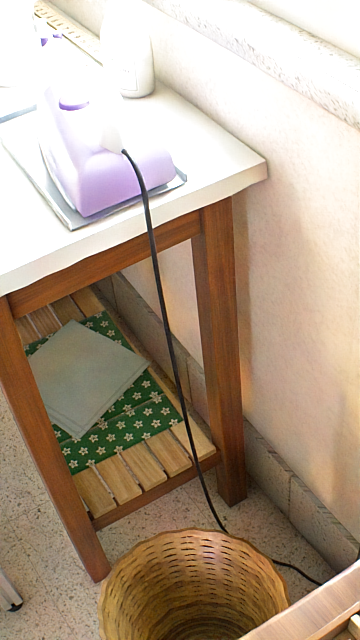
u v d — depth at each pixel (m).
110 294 1.728
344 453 1.045
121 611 1.007
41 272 0.749
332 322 0.917
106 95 0.712
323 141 0.771
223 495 1.355
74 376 1.327
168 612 1.146
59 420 1.253
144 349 1.658
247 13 0.832
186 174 0.815
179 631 1.168
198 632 1.166
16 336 0.812
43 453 0.951
